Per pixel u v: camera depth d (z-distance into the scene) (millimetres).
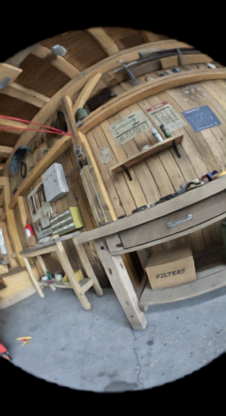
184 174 1050
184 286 631
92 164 1314
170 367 188
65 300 1439
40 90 1426
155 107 1069
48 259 2120
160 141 1014
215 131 812
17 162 2440
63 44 532
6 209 2626
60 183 1597
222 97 611
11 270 2297
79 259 1728
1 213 3240
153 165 1181
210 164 910
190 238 1065
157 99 1040
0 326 615
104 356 418
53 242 1157
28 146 2269
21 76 845
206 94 723
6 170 2644
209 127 835
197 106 839
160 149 1078
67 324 869
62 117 1723
